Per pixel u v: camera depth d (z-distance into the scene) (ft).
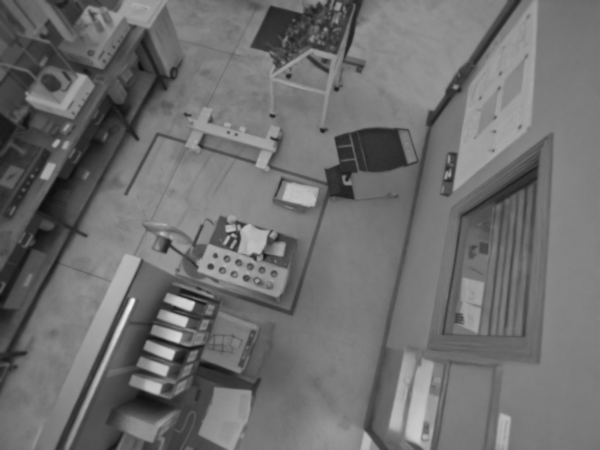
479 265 9.277
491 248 6.934
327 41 9.692
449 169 9.373
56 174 9.225
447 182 9.238
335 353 10.701
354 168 10.188
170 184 12.353
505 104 7.175
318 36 9.499
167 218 11.927
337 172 12.224
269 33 14.869
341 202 12.391
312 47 9.594
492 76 8.350
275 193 11.803
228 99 13.665
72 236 11.576
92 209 11.923
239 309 11.021
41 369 10.178
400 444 7.021
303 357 10.625
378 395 9.713
